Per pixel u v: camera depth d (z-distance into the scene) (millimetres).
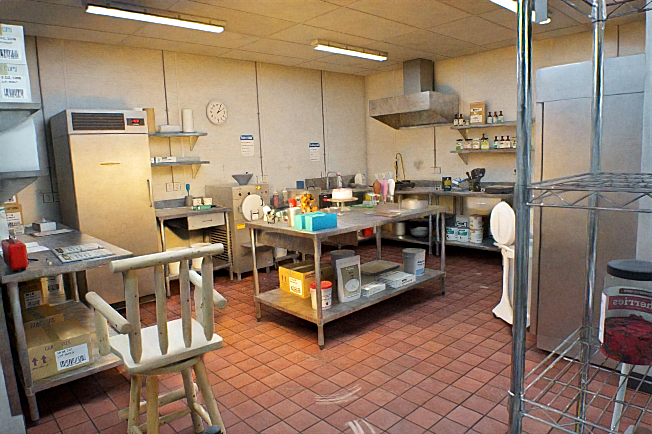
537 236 2962
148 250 4354
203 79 5401
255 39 4779
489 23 4481
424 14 4128
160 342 1801
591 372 2732
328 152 6930
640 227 2392
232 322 3892
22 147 2344
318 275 3179
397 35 4853
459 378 2766
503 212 3352
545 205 730
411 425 2302
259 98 5982
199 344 1921
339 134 7068
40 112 4238
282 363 3076
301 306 3537
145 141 4249
